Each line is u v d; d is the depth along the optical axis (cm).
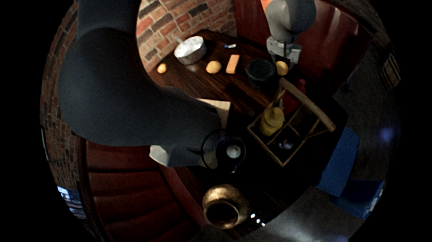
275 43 32.0
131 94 9.7
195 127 28.0
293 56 31.1
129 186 37.4
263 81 36.6
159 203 44.0
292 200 23.0
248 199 22.6
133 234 13.6
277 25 21.5
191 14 64.9
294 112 32.1
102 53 5.6
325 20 29.3
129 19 9.3
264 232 58.4
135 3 7.5
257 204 26.2
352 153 41.5
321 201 53.3
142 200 36.9
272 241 48.2
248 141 36.0
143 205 34.5
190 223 44.1
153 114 13.7
